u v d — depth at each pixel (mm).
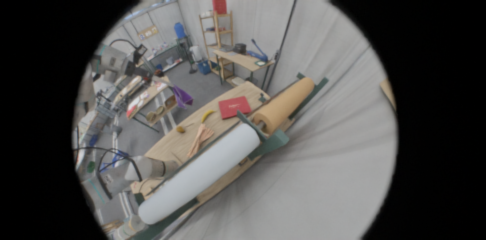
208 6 915
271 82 1577
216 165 229
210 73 2406
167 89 2244
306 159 299
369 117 103
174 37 2118
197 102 1961
